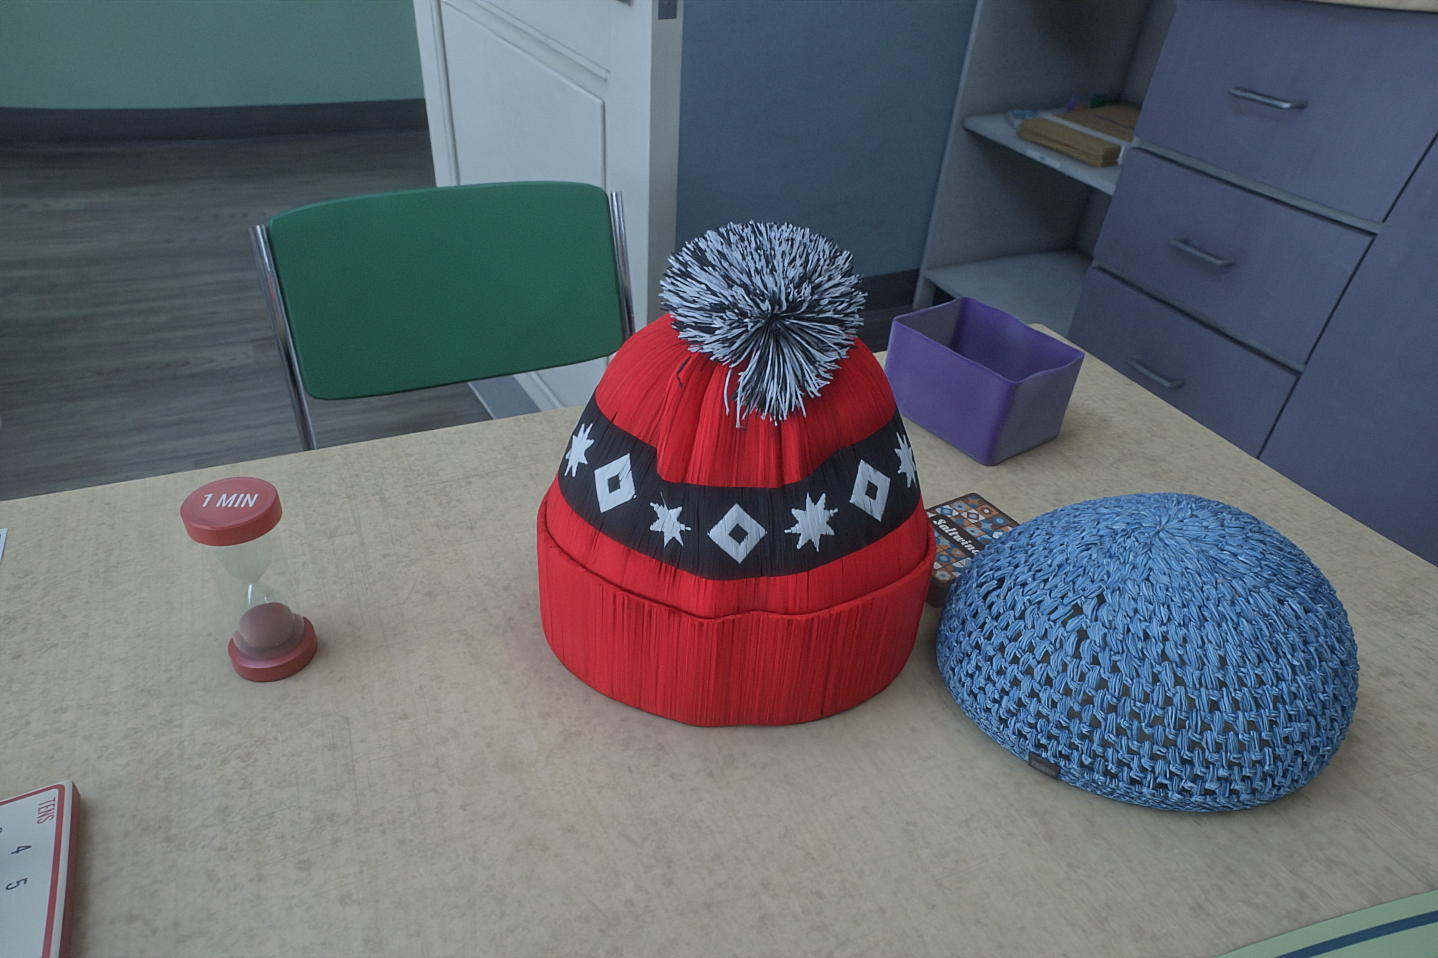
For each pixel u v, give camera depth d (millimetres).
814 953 404
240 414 2080
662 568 452
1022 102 2391
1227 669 437
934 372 712
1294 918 431
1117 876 440
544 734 488
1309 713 519
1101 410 770
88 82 3257
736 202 2290
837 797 465
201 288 2554
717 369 422
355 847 434
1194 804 462
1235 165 1695
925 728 502
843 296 423
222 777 462
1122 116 2250
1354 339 1573
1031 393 673
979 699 493
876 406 445
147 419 2049
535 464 679
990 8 2213
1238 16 1651
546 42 1316
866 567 461
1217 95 1704
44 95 3240
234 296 2527
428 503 637
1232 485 693
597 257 1086
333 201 969
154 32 3245
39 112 3256
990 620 489
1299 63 1577
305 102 3512
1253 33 1634
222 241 2802
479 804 454
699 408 429
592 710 501
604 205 1073
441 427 2075
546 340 1095
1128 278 1967
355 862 429
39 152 3275
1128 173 1896
